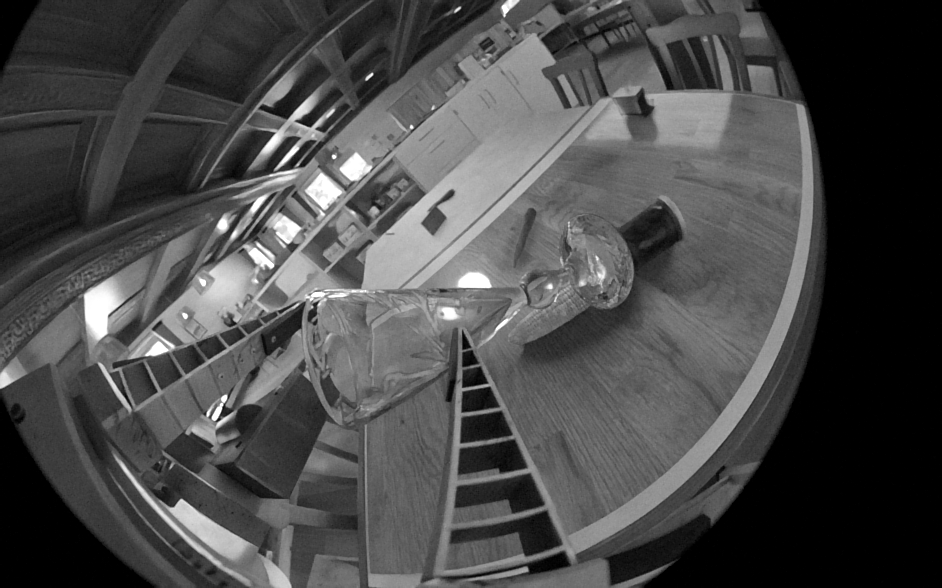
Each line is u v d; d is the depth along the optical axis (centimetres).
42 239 54.2
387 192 245.8
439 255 76.8
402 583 10.4
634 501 6.6
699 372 10.4
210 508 5.3
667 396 12.3
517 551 9.7
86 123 67.8
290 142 531.7
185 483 5.8
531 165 74.5
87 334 126.7
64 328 89.0
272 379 327.4
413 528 18.9
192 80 145.3
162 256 264.9
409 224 126.4
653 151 33.2
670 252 21.9
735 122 14.0
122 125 93.4
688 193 22.5
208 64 149.6
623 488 8.8
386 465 31.6
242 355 7.1
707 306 13.4
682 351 13.8
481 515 16.5
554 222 47.2
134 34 61.3
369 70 494.5
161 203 207.8
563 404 22.2
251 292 645.7
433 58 719.0
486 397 6.1
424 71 733.0
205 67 148.3
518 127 109.6
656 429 10.9
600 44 313.1
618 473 10.6
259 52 195.0
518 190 67.9
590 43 366.1
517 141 98.0
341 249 257.1
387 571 12.9
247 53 182.4
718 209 16.2
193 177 245.7
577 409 20.3
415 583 10.0
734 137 14.3
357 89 619.9
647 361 17.1
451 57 427.8
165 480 5.4
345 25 276.3
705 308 13.5
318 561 20.3
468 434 5.1
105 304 156.2
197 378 5.1
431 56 716.2
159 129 152.6
